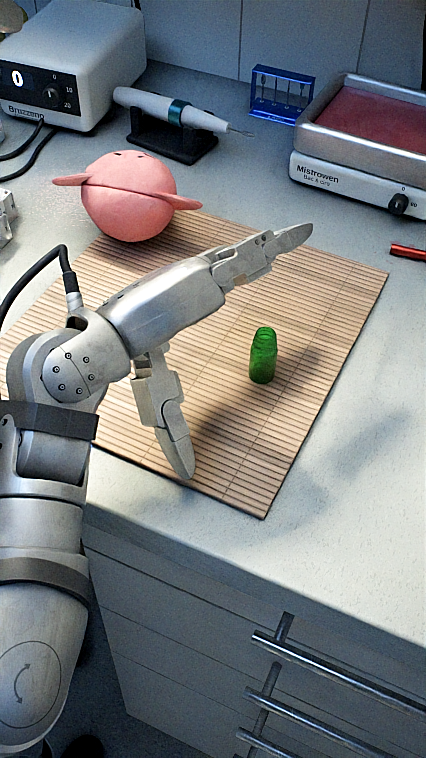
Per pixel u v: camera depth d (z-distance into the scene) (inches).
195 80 36.13
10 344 24.10
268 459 21.29
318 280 26.40
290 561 19.39
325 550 19.62
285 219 28.98
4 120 33.44
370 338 24.79
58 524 16.32
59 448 16.92
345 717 28.61
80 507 17.44
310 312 25.31
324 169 29.08
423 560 19.47
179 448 19.38
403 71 32.34
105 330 17.63
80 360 17.18
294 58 34.07
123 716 50.31
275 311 25.32
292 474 21.17
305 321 25.02
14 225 28.46
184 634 29.78
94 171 25.71
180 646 31.10
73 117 31.74
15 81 31.38
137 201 25.26
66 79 30.38
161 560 25.28
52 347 17.12
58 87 30.57
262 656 27.74
